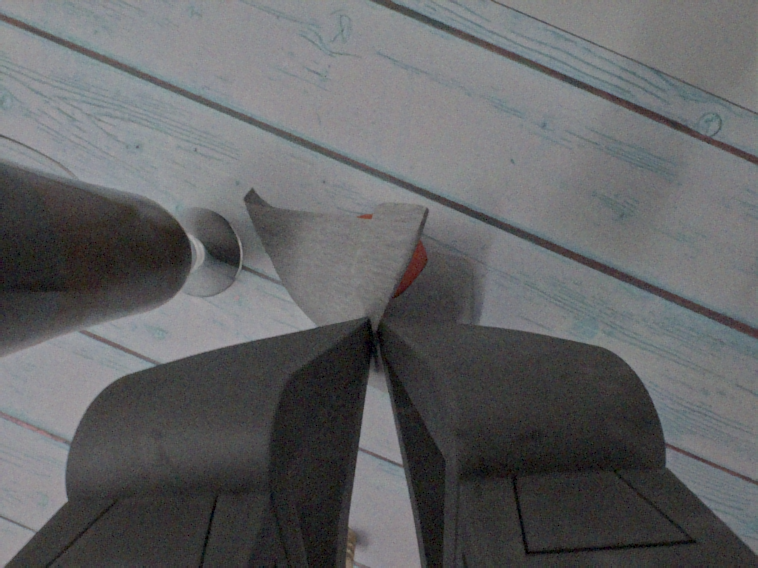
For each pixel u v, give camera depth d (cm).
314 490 5.7
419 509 5.3
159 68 20.9
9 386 24.9
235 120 21.1
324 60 20.3
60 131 21.9
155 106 21.3
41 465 25.8
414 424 6.7
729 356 21.5
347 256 15.0
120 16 20.6
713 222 20.3
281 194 21.6
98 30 20.8
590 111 19.8
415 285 16.1
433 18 19.6
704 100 19.4
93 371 24.3
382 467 24.1
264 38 20.3
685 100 19.4
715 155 19.8
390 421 23.5
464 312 19.1
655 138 19.8
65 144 22.0
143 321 23.5
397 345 5.8
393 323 7.5
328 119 20.8
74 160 22.1
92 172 22.1
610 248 20.9
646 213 20.5
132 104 21.3
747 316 21.0
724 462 22.5
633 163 20.1
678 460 22.7
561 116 20.0
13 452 25.8
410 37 19.8
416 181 21.0
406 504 24.4
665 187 20.2
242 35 20.3
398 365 5.9
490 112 20.2
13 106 21.8
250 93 20.8
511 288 21.6
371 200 21.3
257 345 5.1
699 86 19.1
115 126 21.6
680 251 20.7
